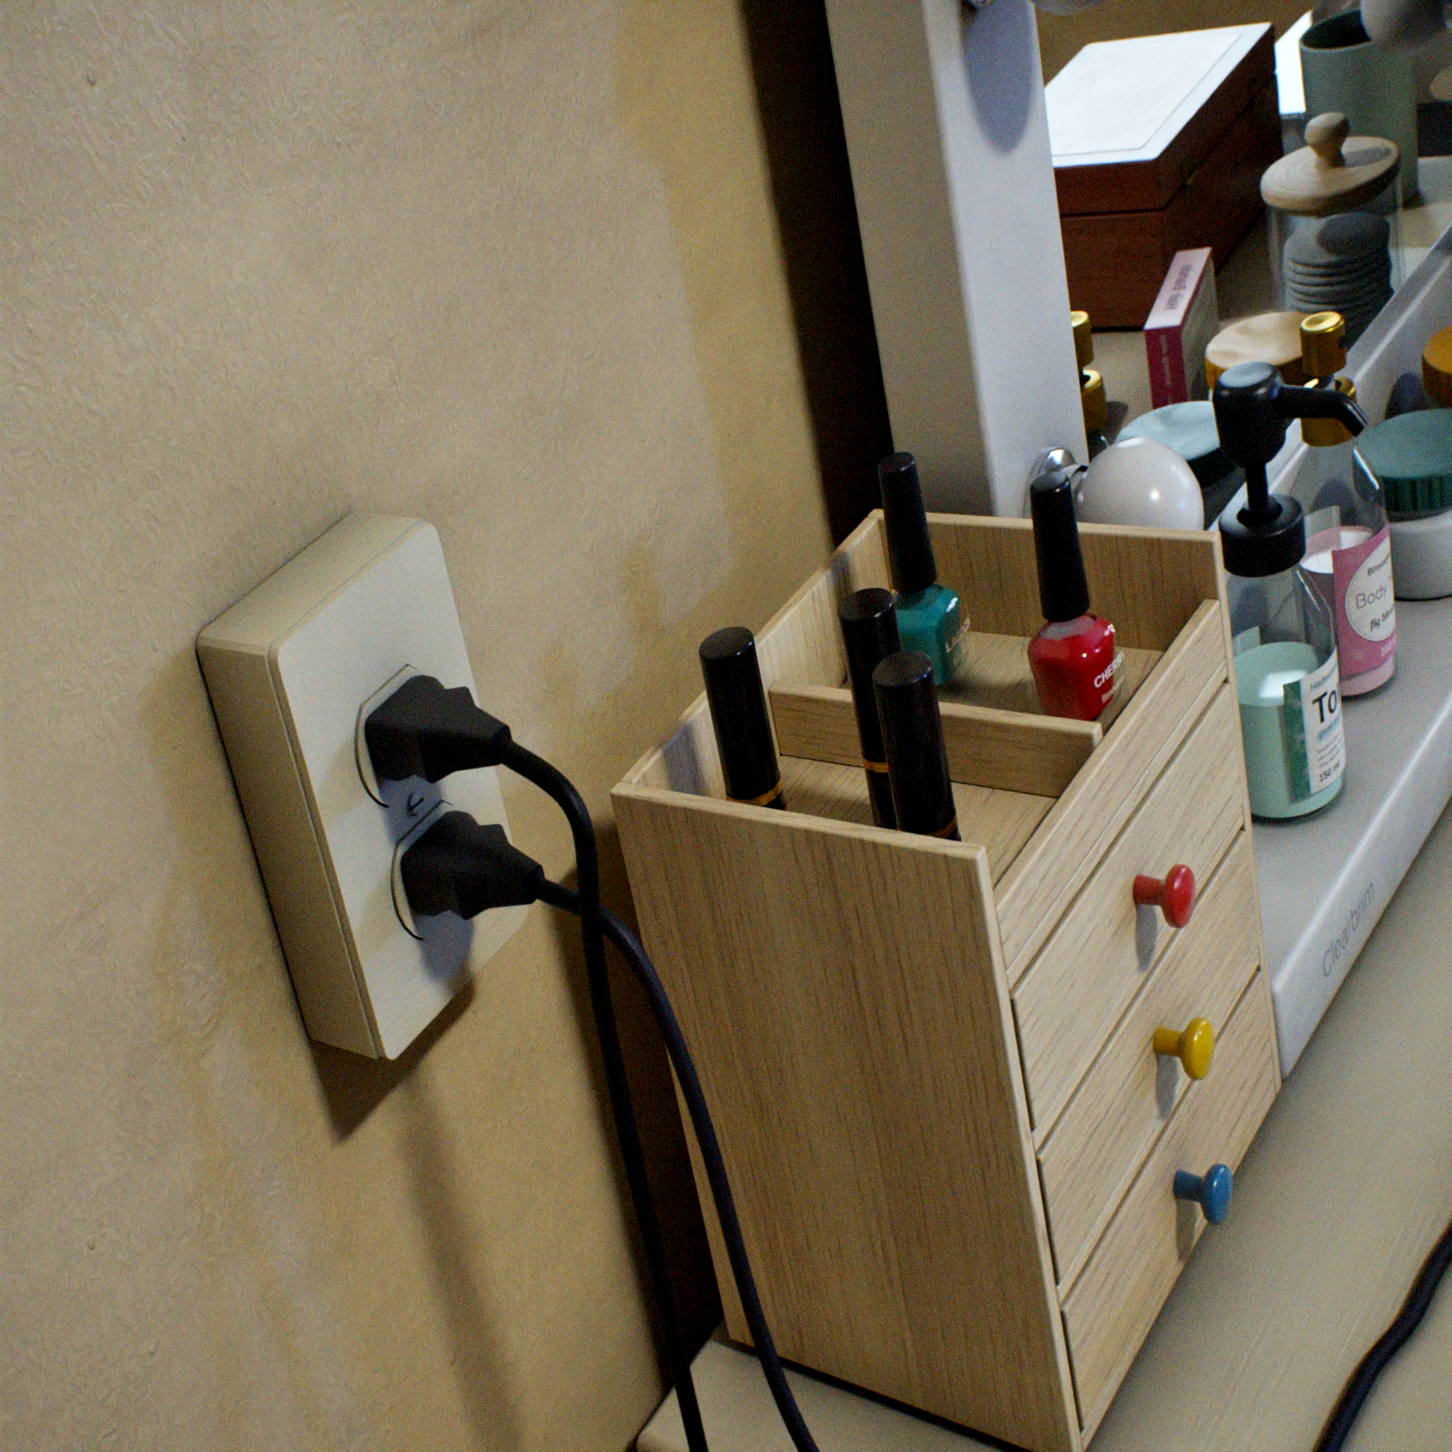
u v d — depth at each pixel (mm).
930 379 839
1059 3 768
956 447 844
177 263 643
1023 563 819
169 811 657
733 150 839
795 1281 787
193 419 651
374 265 702
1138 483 830
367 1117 731
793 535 892
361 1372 740
